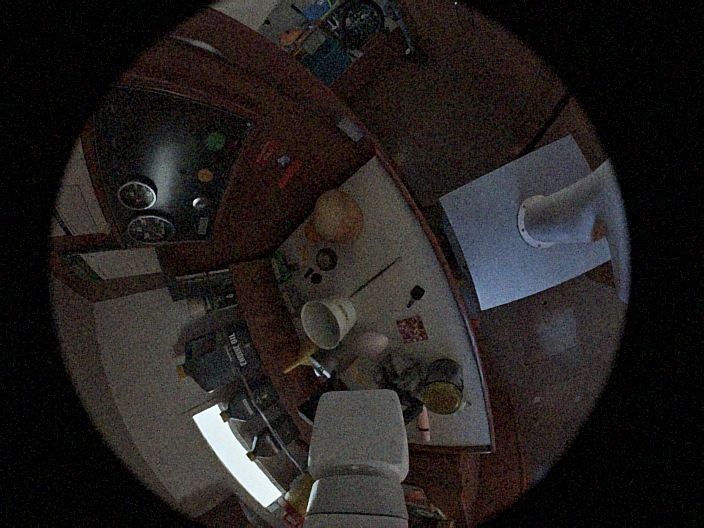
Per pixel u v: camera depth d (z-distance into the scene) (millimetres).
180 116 93
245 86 121
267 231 494
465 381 257
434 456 277
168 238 230
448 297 273
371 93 1007
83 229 97
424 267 296
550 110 205
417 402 156
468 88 591
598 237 70
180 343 423
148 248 238
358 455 88
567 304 470
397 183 285
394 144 1016
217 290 570
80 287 148
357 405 150
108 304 265
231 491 246
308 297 515
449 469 214
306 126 220
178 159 135
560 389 428
